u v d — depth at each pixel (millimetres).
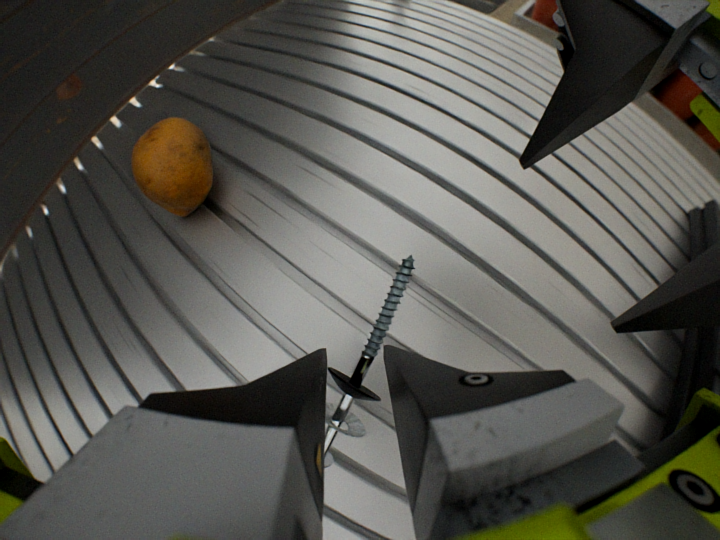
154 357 174
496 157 220
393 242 194
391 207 216
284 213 202
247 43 294
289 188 208
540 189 211
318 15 318
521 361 179
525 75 271
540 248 195
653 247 201
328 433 92
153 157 145
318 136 225
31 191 201
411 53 274
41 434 135
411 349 174
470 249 194
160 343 171
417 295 183
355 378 90
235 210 203
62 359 161
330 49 275
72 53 162
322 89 258
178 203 173
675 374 153
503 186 210
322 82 251
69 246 198
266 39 293
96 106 229
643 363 160
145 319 177
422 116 233
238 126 233
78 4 135
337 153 218
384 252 192
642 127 261
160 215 206
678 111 451
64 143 215
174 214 204
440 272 188
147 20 209
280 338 187
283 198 219
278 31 301
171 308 190
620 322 57
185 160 159
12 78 124
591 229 200
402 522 135
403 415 61
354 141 222
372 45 278
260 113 237
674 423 130
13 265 192
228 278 187
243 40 297
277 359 171
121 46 206
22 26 107
